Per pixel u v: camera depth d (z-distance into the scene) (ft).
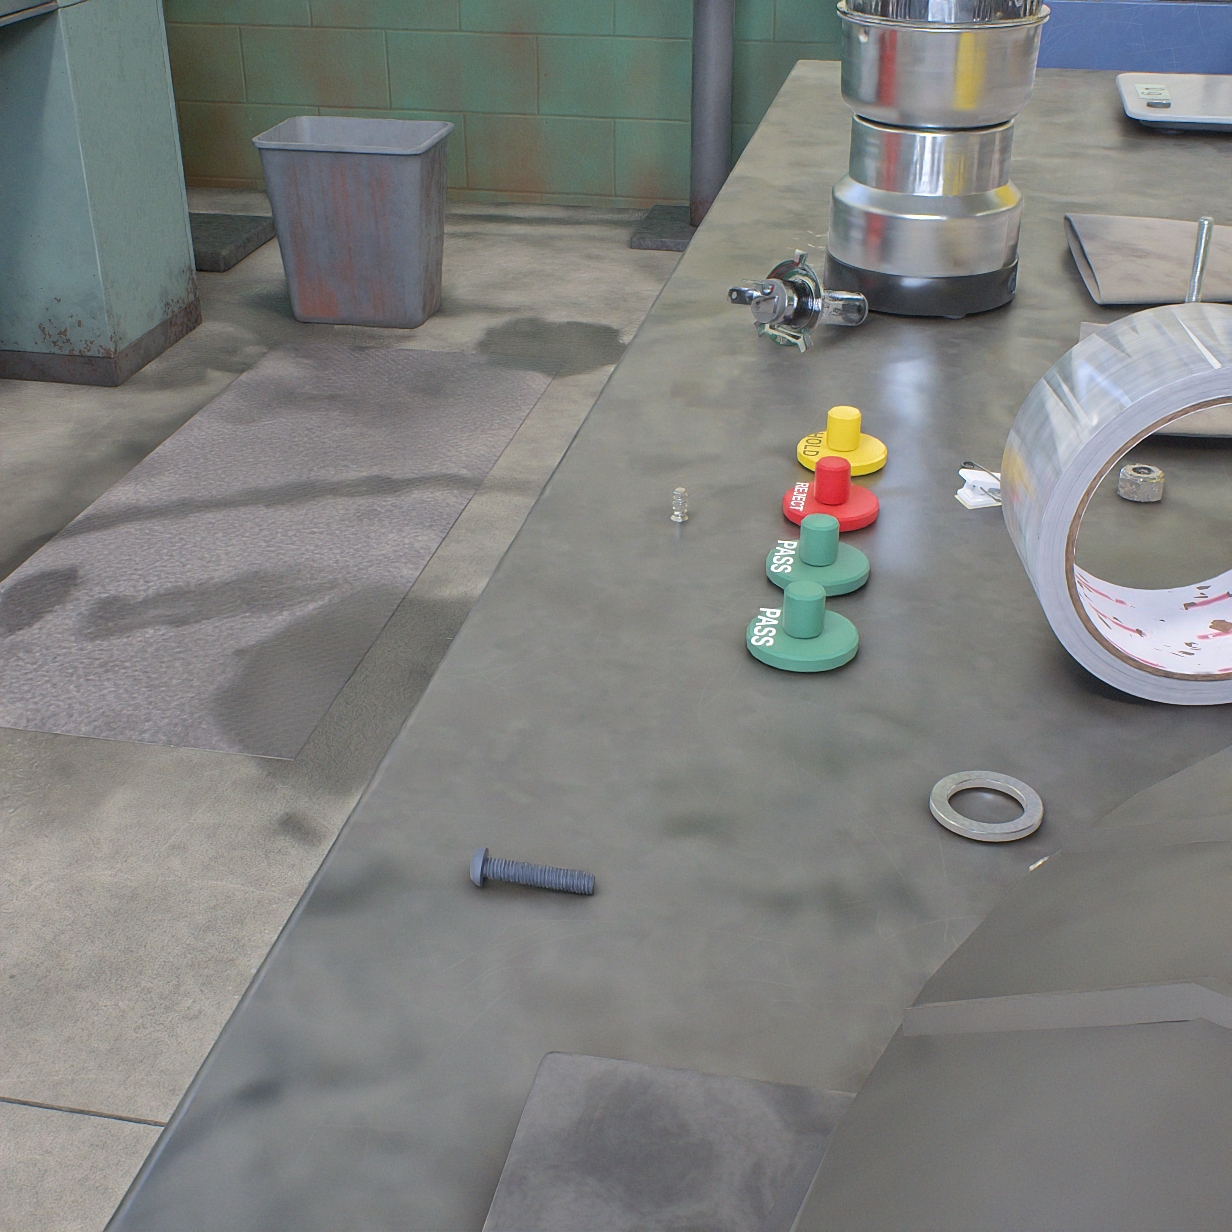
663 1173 1.071
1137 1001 0.391
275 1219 1.142
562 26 13.837
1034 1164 0.365
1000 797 1.588
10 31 9.596
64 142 9.853
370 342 11.330
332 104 14.544
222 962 5.662
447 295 12.257
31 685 7.236
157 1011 5.447
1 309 10.471
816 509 2.119
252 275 12.713
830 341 2.760
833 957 1.383
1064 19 5.301
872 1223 0.381
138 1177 1.179
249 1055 1.283
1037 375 2.614
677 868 1.491
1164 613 1.830
